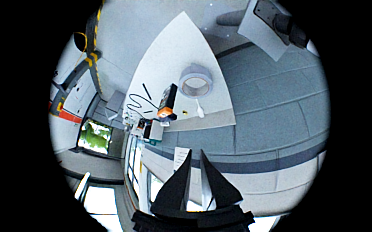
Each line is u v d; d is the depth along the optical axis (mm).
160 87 267
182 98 333
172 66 183
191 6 241
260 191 125
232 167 273
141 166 844
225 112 395
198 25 430
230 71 504
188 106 400
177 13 308
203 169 65
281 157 137
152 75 210
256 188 146
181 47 132
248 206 110
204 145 426
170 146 610
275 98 236
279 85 224
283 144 152
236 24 176
